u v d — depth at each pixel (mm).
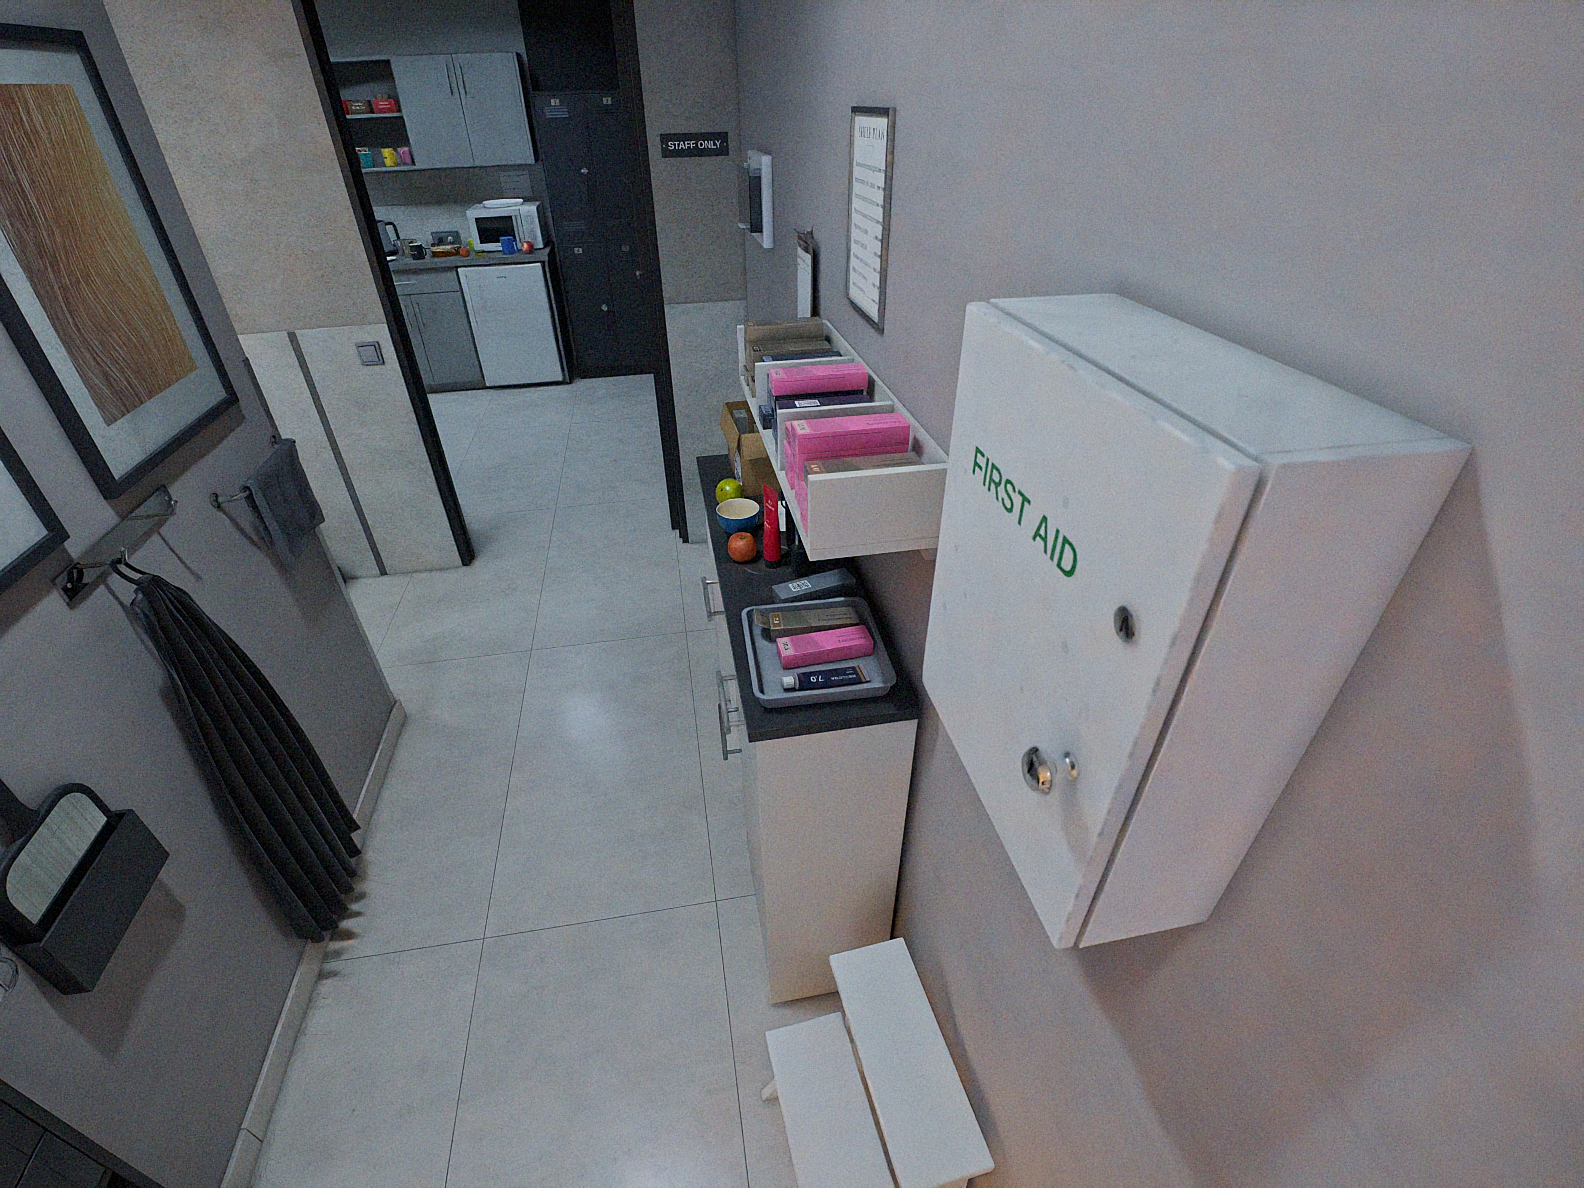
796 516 1076
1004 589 565
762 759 1209
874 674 1264
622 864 2021
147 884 1216
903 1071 1164
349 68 4544
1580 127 276
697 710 2523
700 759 2337
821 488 945
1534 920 328
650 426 4673
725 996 1718
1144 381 410
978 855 1050
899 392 1164
